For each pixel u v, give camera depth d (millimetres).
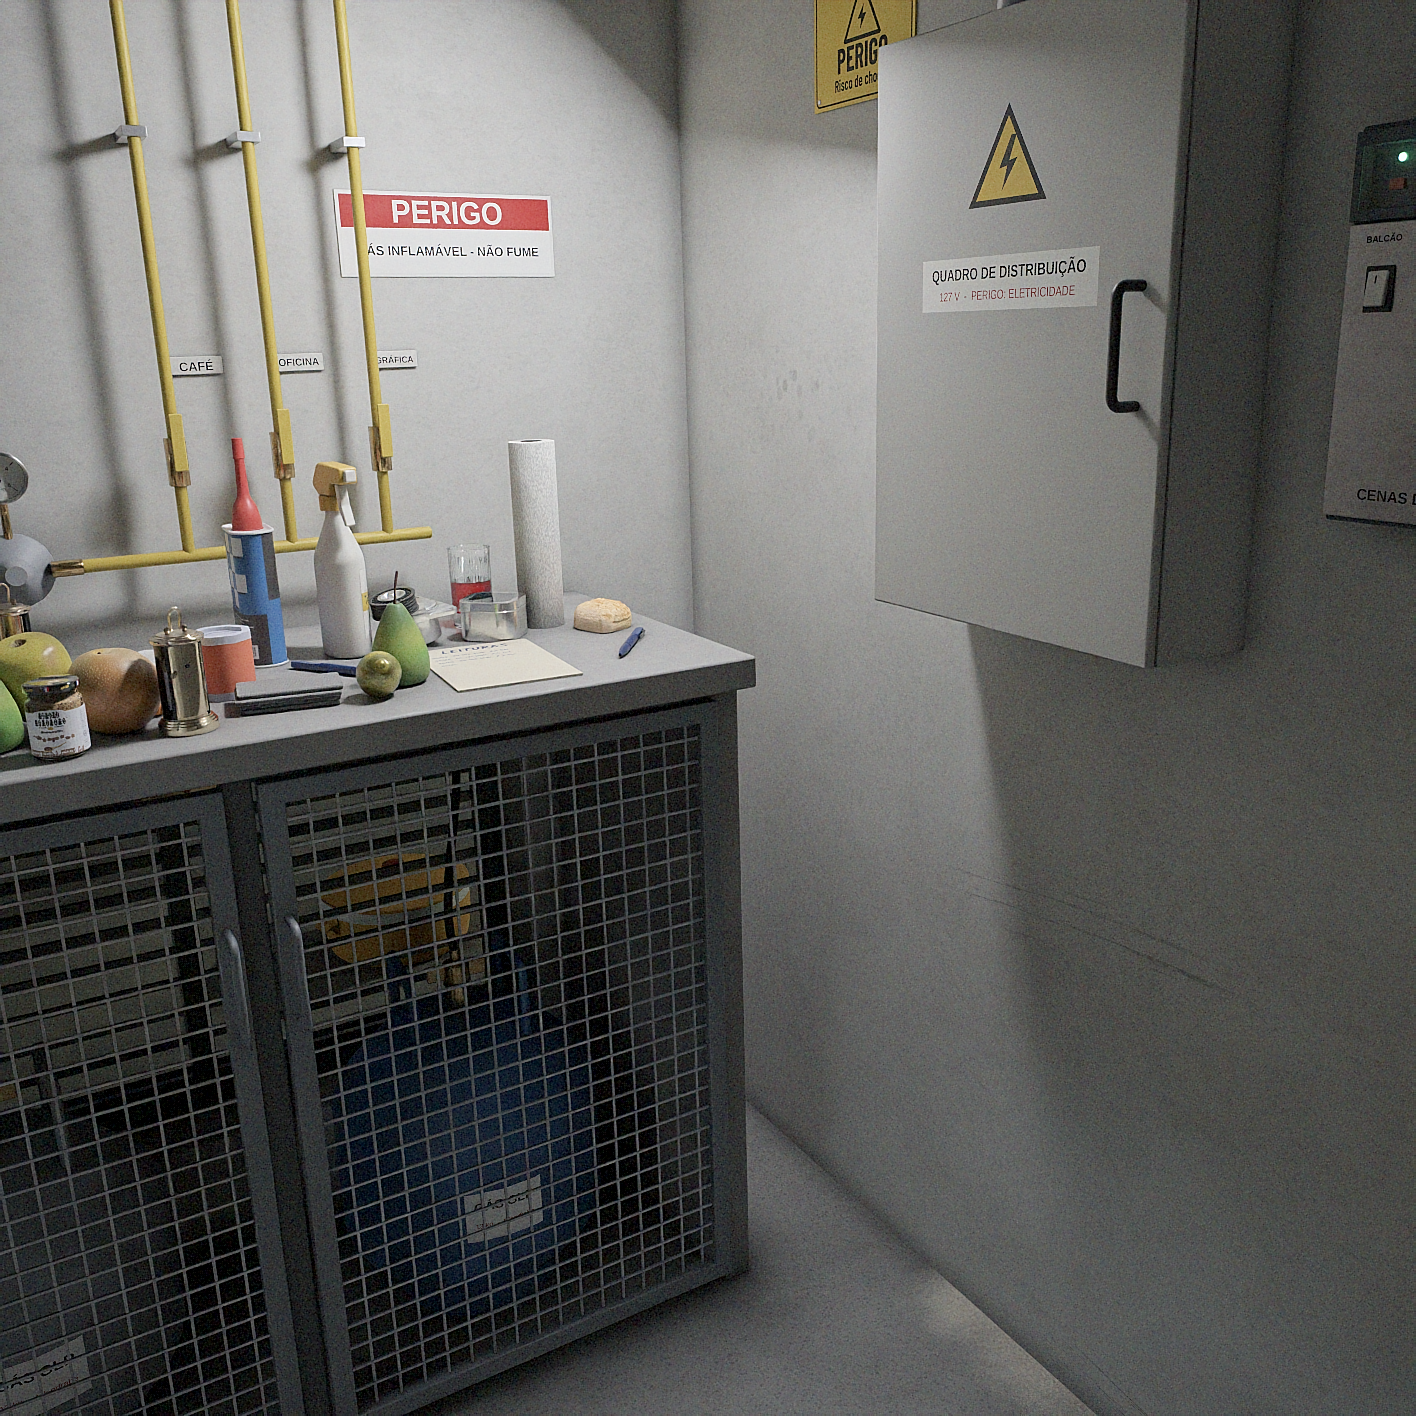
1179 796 1329
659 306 2003
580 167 1892
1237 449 1168
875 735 1766
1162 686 1325
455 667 1561
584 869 2046
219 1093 1383
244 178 1670
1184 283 1090
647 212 1960
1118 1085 1470
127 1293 1486
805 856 1969
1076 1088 1531
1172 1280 1445
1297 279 1127
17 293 1570
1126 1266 1505
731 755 1643
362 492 1833
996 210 1239
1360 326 1011
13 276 1565
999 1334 1723
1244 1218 1342
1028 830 1532
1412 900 1125
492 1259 1690
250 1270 1443
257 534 1555
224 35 1623
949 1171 1777
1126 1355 1529
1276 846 1237
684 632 1728
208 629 1474
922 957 1753
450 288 1834
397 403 1831
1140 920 1402
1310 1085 1246
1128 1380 1532
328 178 1721
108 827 1259
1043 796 1501
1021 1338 1697
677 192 1978
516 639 1707
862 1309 1773
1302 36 1088
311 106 1692
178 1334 1596
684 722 1570
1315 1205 1263
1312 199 1103
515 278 1879
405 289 1803
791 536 1866
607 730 1518
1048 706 1471
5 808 1201
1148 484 1134
